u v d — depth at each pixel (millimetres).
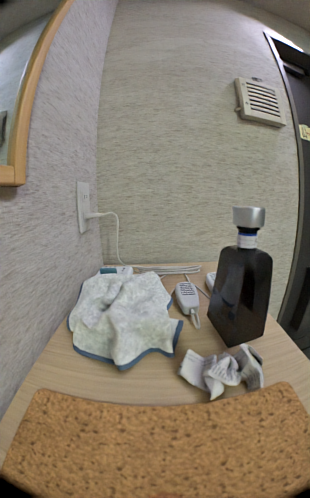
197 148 467
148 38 346
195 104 431
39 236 223
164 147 464
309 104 532
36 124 178
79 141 339
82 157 367
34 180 202
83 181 387
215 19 301
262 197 506
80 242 377
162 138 457
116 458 58
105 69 382
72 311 238
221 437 77
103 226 513
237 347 193
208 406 113
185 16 301
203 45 358
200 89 416
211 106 432
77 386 133
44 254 235
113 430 86
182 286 332
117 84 403
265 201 509
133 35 337
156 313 207
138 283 260
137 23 313
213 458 57
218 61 381
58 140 251
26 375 134
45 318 215
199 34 339
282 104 391
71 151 308
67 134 279
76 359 172
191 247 537
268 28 288
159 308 227
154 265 503
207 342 210
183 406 116
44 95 172
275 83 396
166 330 197
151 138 456
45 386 120
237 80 384
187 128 451
